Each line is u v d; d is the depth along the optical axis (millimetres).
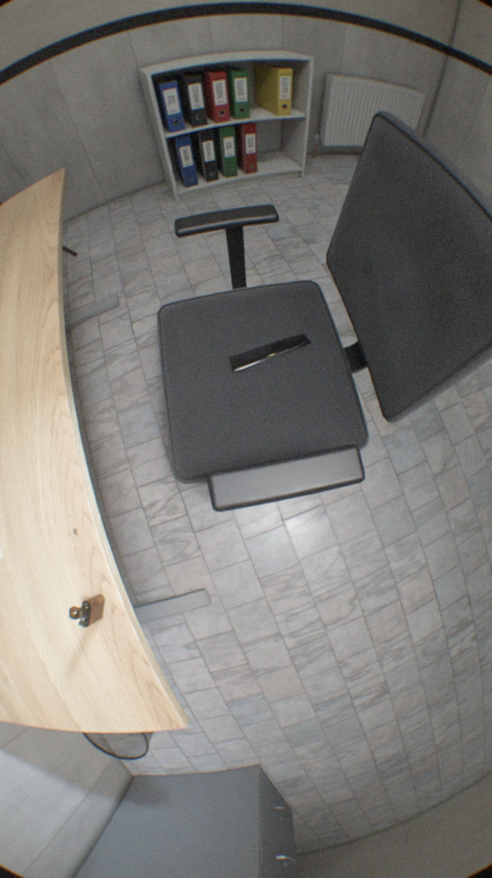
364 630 976
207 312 760
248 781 713
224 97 872
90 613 324
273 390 702
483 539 1021
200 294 1313
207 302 771
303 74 793
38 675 331
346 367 725
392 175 334
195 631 1002
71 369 1259
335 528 1073
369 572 1028
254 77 906
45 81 525
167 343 747
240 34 594
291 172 1478
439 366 383
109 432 1184
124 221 1481
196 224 582
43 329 467
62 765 536
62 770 514
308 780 782
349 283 589
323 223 1409
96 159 1197
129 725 313
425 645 936
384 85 918
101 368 1250
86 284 1373
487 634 912
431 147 237
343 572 1034
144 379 1228
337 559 1047
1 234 568
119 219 1490
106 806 500
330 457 459
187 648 986
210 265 1353
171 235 1420
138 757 622
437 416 1149
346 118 1235
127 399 1212
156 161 1388
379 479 1105
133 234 1443
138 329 1285
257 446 675
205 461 678
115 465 1153
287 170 1439
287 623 1000
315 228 1399
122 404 1208
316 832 627
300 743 853
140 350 1260
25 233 552
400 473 1106
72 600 365
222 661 971
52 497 400
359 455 460
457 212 249
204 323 752
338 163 1585
